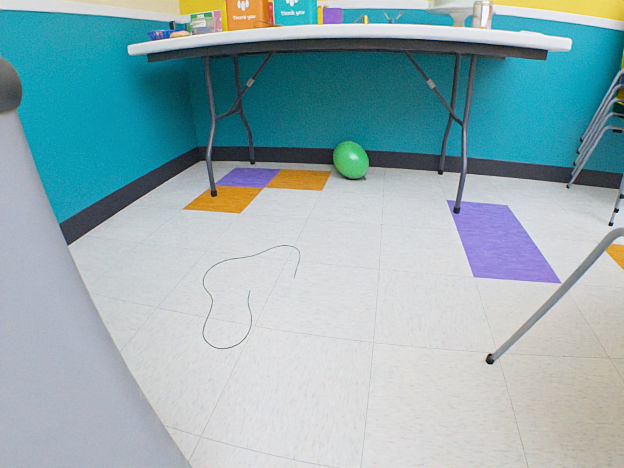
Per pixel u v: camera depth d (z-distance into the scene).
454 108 1.522
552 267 0.985
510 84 1.536
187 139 1.941
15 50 0.835
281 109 1.853
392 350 0.725
